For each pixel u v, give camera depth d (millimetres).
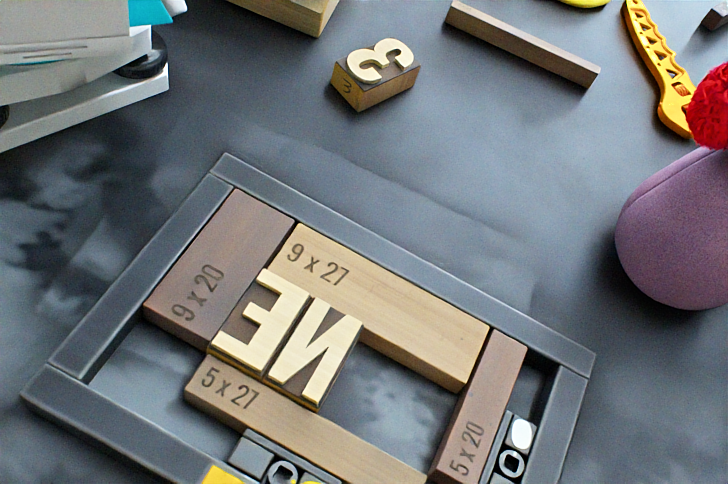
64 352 324
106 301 341
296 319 355
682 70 556
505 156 476
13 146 390
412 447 356
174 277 356
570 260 442
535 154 483
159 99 433
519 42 522
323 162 437
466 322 382
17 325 342
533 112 505
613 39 570
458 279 396
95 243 373
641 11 589
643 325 429
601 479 371
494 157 473
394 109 474
